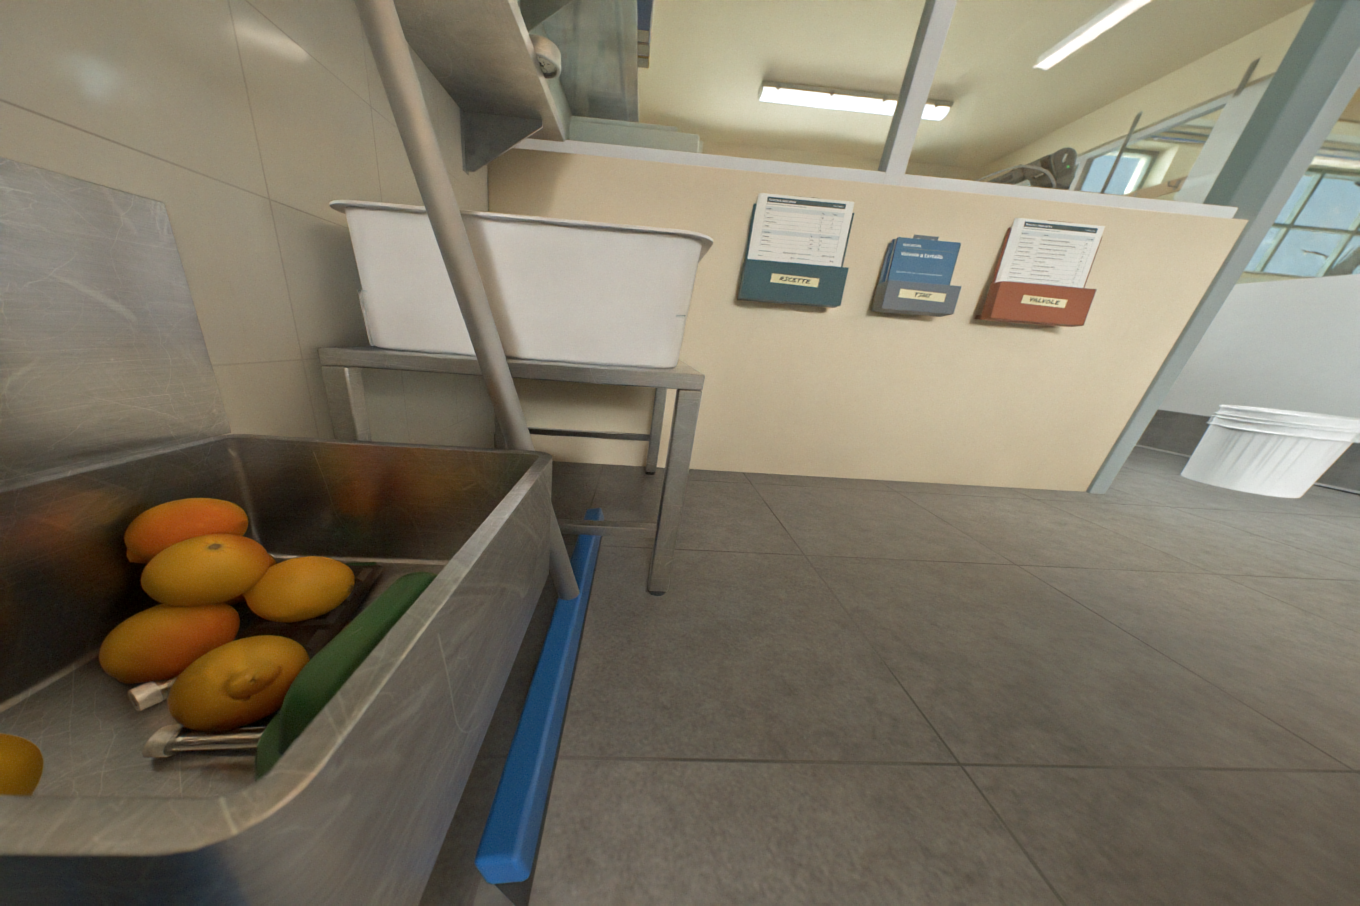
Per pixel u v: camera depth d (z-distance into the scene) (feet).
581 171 3.074
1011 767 1.301
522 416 1.369
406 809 0.542
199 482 1.193
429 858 0.640
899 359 3.698
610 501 3.139
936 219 3.266
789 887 0.971
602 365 1.675
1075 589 2.381
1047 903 0.977
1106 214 3.286
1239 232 3.366
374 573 1.325
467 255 1.163
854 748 1.325
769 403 3.825
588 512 2.467
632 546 2.492
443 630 0.598
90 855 0.297
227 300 1.259
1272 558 3.007
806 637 1.818
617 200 3.154
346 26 1.599
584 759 1.228
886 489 3.903
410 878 0.578
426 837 0.619
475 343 1.246
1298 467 4.517
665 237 1.494
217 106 1.172
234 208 1.250
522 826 0.881
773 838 1.066
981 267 3.415
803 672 1.620
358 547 1.440
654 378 1.598
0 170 0.789
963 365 3.736
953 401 3.869
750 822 1.098
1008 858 1.061
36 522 0.870
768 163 3.185
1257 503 4.352
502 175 3.070
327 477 1.332
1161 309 3.590
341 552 1.446
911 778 1.244
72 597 0.941
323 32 1.498
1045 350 3.703
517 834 0.866
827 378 3.748
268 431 1.451
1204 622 2.153
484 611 0.781
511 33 1.861
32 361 0.858
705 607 1.972
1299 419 4.413
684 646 1.710
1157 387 3.830
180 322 1.124
